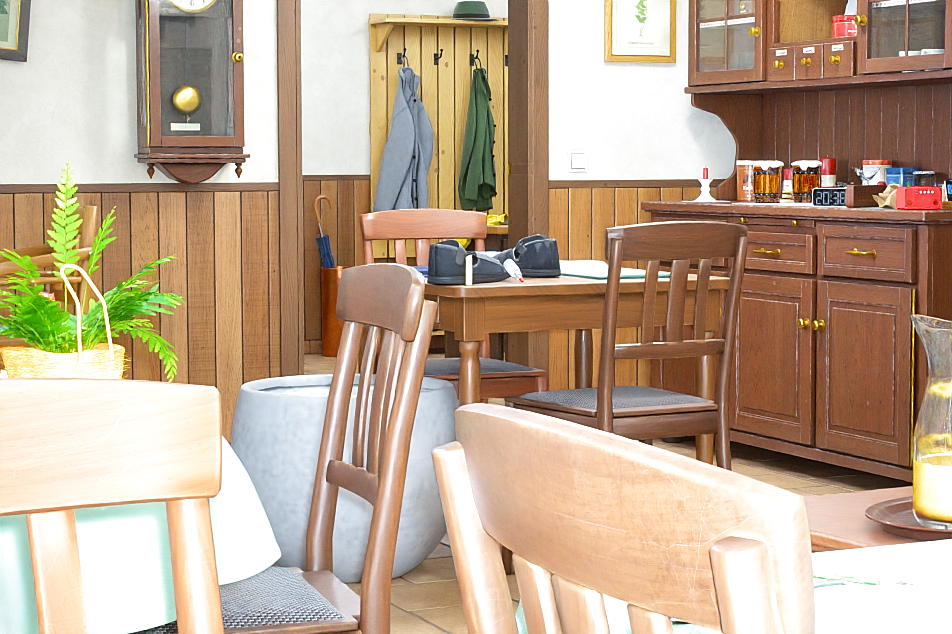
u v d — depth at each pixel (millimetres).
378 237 6068
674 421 4928
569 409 4932
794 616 961
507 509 1194
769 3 7103
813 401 6662
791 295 6739
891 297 6239
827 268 6542
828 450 6609
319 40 11090
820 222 6606
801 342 6690
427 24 11192
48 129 6759
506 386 5766
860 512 2032
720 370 4980
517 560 1210
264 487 5001
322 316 11040
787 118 7589
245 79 7032
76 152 6803
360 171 11241
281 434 4967
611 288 4761
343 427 2981
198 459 1405
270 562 2452
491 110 11513
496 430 1185
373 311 2877
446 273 5016
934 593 1336
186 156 6784
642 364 7761
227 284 7048
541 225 7530
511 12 7577
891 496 2129
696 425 4960
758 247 6918
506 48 11526
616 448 1048
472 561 1291
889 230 6237
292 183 7112
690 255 4837
